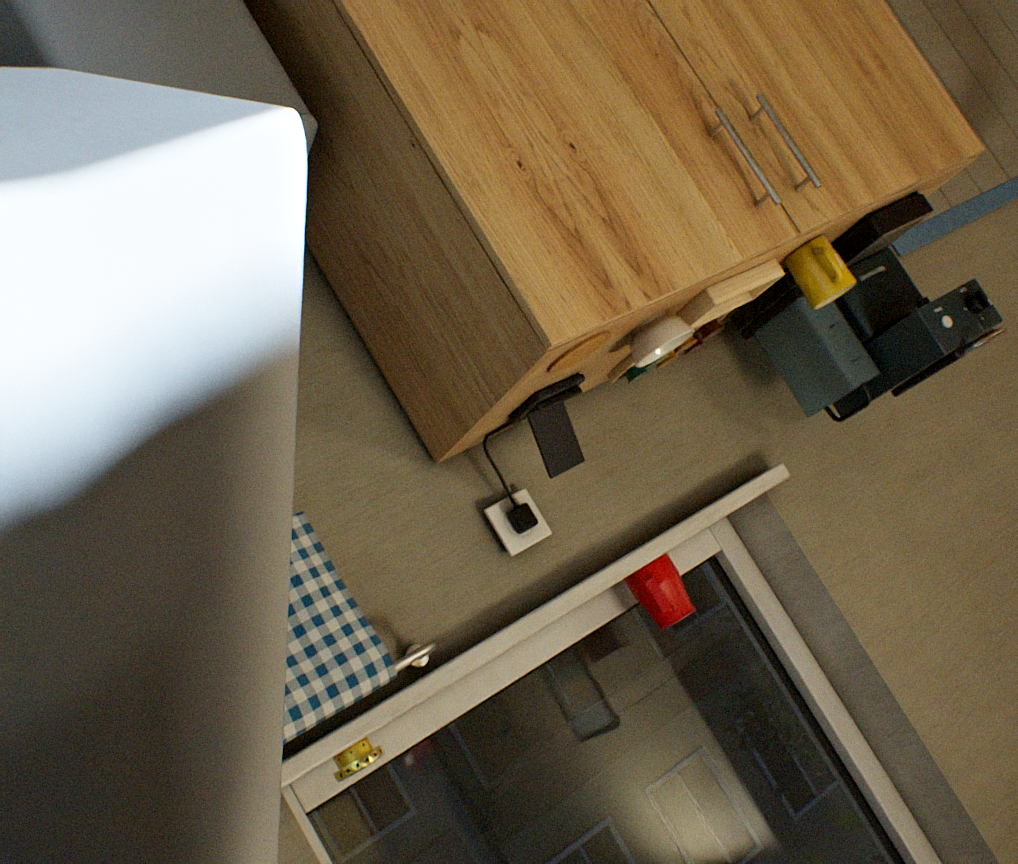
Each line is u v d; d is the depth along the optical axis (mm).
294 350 65
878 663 2158
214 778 64
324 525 1831
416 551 1876
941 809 2161
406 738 1890
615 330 1727
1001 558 2376
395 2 1696
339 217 1875
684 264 1732
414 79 1658
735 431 2224
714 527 2281
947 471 2405
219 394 52
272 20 1809
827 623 2205
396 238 1774
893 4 2907
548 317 1599
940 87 2136
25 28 1579
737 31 1970
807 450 2277
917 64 2134
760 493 2131
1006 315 2657
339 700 1640
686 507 2115
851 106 2017
